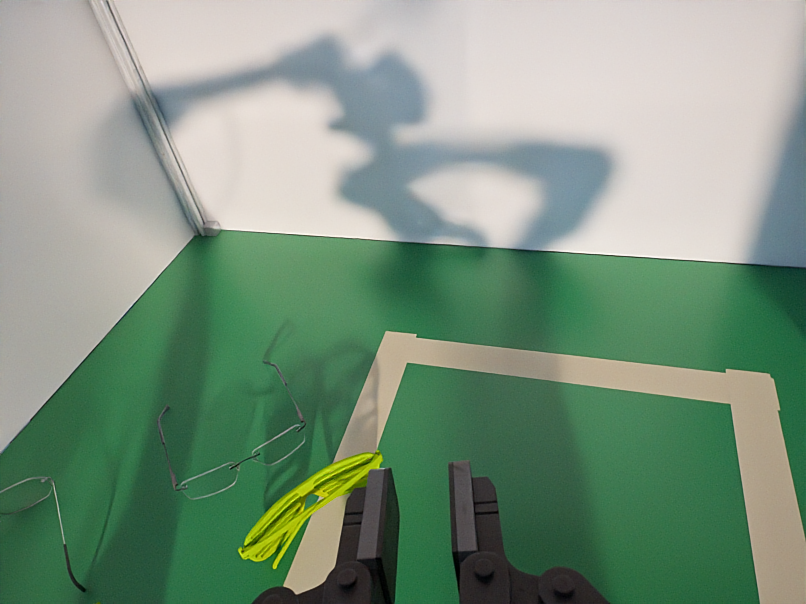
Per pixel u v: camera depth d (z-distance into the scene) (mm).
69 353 740
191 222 931
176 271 881
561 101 656
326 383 674
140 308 827
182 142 853
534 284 749
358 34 672
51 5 677
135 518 579
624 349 650
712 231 708
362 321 743
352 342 718
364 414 633
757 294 684
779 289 685
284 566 522
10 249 655
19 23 643
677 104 623
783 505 501
